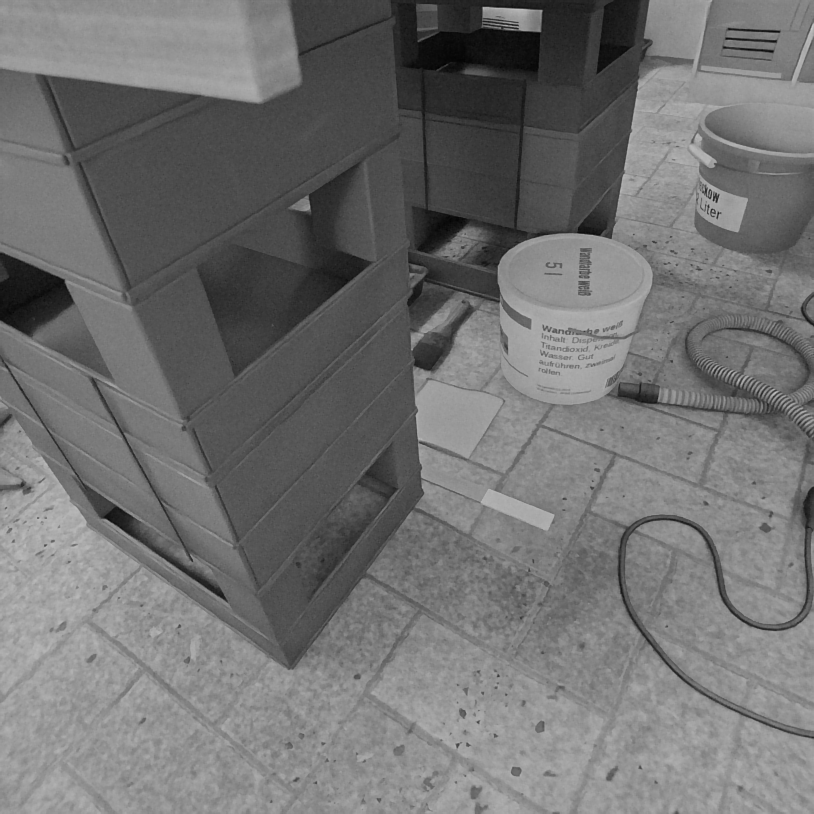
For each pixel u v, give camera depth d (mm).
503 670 708
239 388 472
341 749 658
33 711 707
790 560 781
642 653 710
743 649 703
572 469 918
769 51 1867
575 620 746
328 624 765
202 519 555
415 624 757
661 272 1288
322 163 472
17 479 958
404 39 1036
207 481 481
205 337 429
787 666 685
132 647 760
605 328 903
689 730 645
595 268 958
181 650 753
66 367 501
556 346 932
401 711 683
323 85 445
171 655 749
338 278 700
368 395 662
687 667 694
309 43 419
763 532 815
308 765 648
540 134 993
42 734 688
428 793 621
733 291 1220
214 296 690
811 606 728
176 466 506
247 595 629
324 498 656
